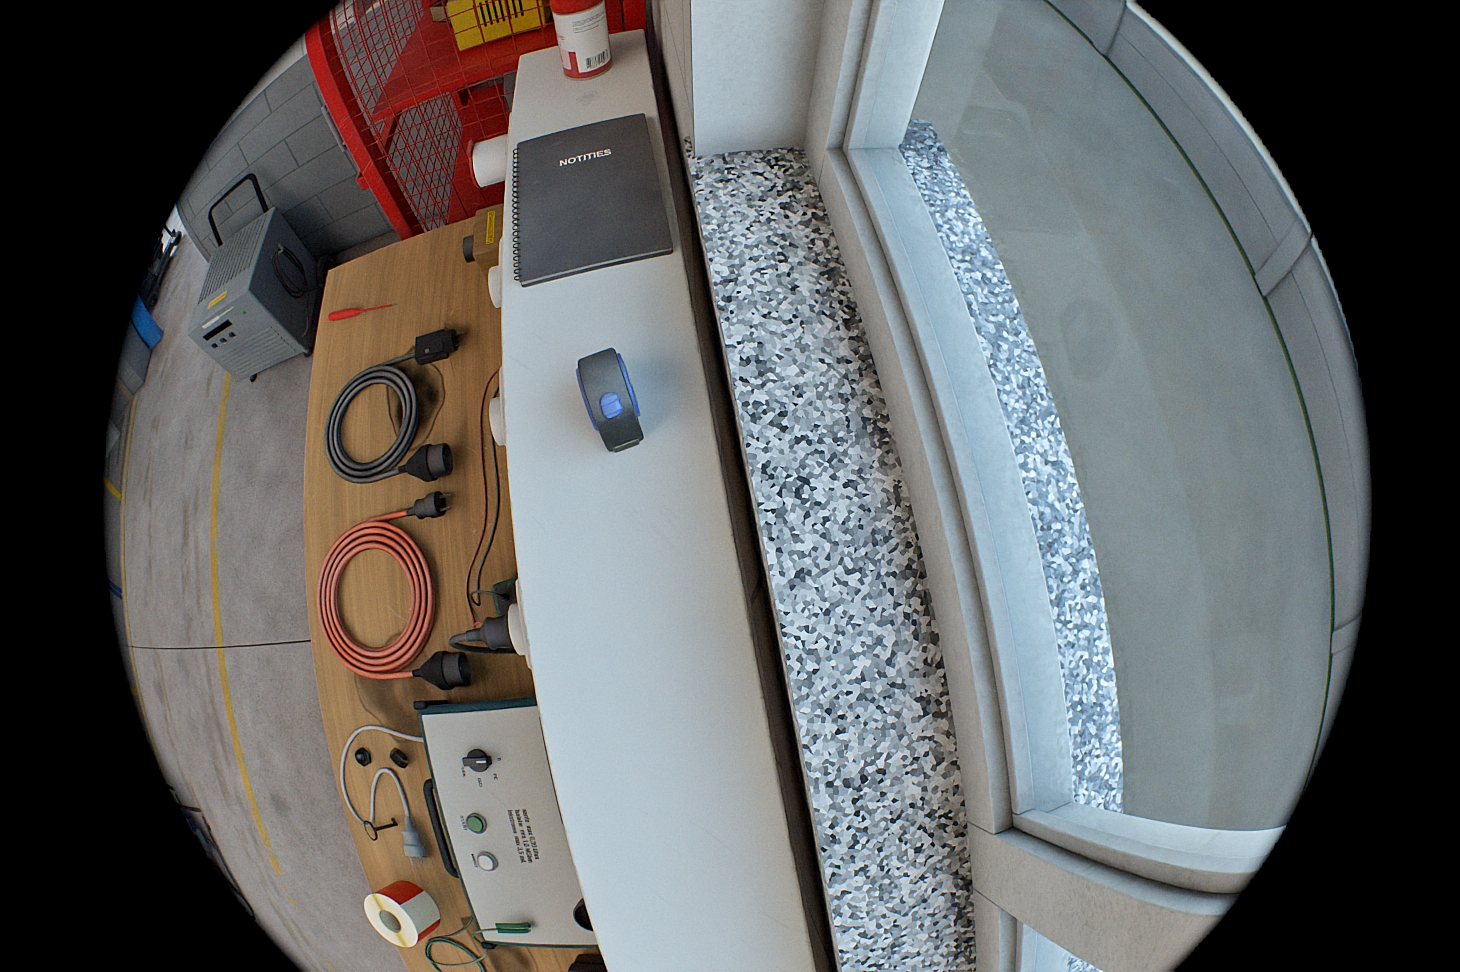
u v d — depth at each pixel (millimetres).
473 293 998
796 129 514
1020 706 363
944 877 393
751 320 491
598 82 666
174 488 1805
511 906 679
